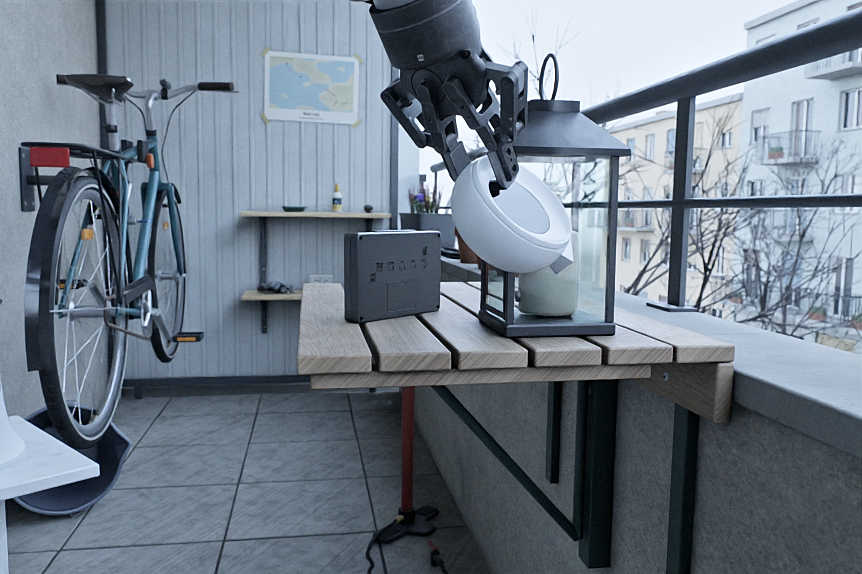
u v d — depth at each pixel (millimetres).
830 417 584
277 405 3222
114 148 2094
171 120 3189
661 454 896
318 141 3302
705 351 705
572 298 777
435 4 510
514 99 542
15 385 2227
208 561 1790
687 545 822
